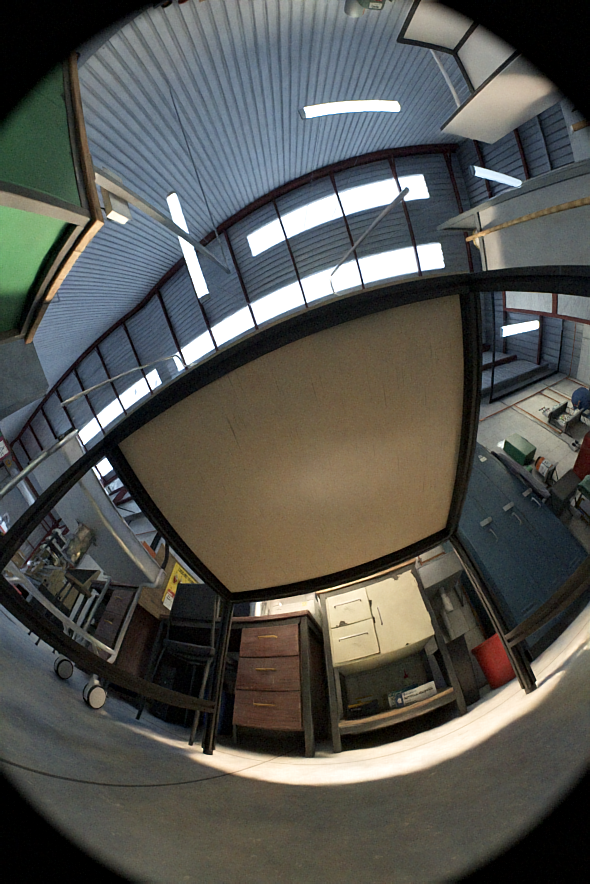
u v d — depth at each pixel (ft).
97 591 4.714
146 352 25.158
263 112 4.760
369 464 2.128
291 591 3.071
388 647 2.620
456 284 1.188
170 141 4.416
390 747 1.270
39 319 1.265
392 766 0.778
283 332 1.439
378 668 3.502
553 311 2.156
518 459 5.511
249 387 1.743
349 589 3.844
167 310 22.488
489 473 4.626
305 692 2.336
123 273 13.370
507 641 1.126
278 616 3.583
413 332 1.520
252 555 2.804
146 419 1.667
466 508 4.306
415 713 1.615
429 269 14.343
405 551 2.838
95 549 2.654
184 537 2.654
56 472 1.833
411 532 2.715
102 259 9.488
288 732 2.823
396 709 1.864
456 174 8.019
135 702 2.666
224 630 2.788
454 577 3.659
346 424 1.918
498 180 3.201
